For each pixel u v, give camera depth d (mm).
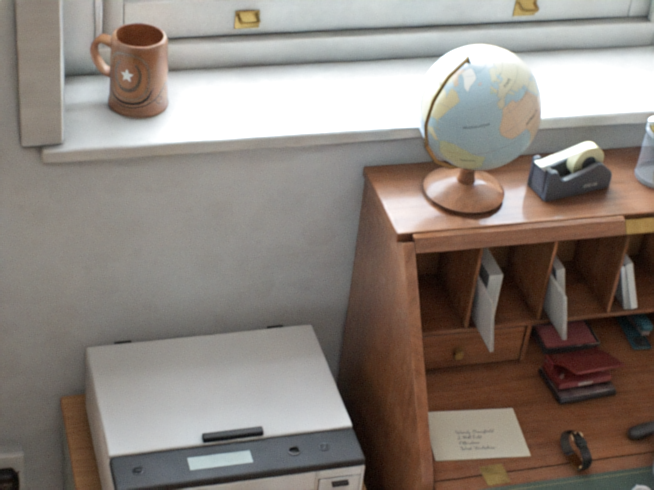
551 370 2492
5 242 2341
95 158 2253
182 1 2411
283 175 2409
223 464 2234
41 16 2096
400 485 2379
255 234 2469
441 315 2489
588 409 2464
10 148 2236
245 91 2423
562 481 2318
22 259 2371
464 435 2381
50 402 2578
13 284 2397
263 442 2282
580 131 2523
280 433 2302
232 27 2466
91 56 2327
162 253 2441
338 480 2285
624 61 2637
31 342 2483
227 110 2368
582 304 2552
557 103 2489
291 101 2411
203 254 2466
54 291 2429
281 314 2598
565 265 2642
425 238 2269
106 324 2503
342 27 2525
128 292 2473
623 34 2671
